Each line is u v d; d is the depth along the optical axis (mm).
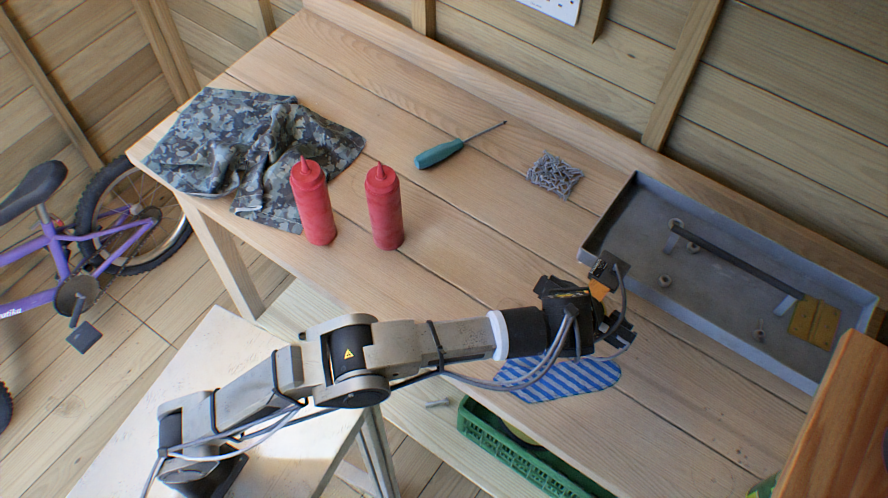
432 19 1324
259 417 785
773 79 984
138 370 1940
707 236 1064
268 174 1196
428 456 1813
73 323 1869
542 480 1488
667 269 1032
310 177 1016
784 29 920
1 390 1700
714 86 1054
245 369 1053
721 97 1061
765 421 992
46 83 1835
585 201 1204
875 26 844
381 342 746
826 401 556
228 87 1352
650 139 1168
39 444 1824
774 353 958
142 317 2030
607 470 955
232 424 786
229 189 1202
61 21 1816
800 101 982
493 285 1113
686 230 989
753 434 982
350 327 761
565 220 1182
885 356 577
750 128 1068
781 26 920
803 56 931
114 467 972
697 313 992
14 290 2077
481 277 1121
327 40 1424
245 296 1681
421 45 1328
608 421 993
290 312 1798
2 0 1655
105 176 1824
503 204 1200
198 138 1277
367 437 1149
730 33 974
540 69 1260
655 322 1078
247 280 1650
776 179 1108
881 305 1084
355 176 1233
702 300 1003
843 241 1113
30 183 1668
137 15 2010
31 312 2037
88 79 1981
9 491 1757
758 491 891
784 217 1101
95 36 1927
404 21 1398
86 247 1863
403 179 1229
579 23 1084
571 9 1061
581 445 974
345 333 759
